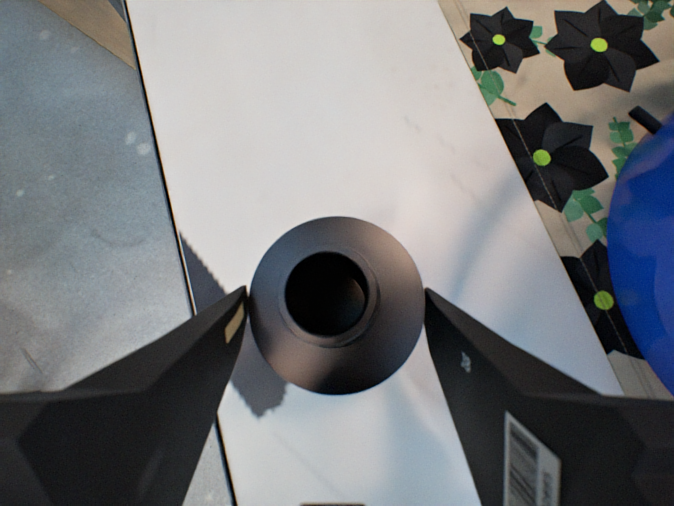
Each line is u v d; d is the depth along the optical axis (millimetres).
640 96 201
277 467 172
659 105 200
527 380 74
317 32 225
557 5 218
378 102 211
